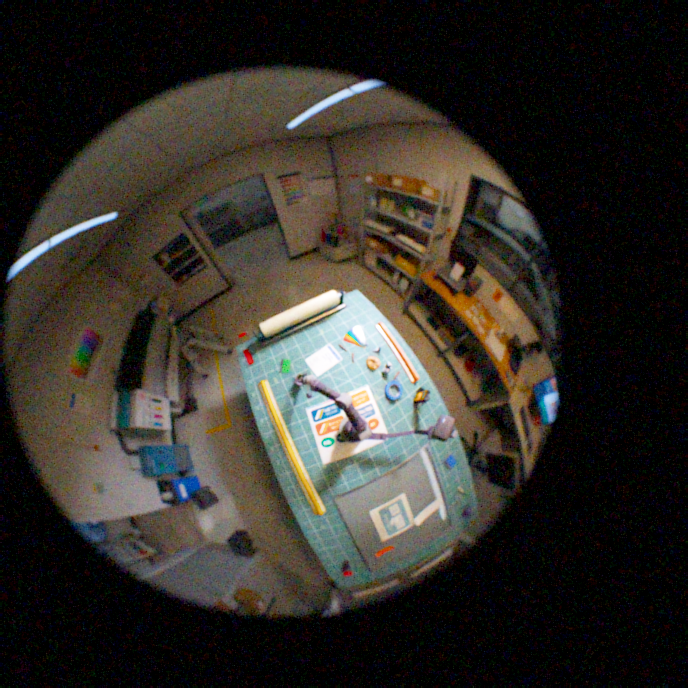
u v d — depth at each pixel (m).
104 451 0.623
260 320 2.538
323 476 0.620
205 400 2.077
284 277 2.960
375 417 0.708
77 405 0.551
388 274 2.113
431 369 1.354
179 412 1.881
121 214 0.782
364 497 0.478
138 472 0.872
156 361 1.700
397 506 0.356
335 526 0.404
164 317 2.206
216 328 2.782
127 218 1.051
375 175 0.899
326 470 0.636
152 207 1.200
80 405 0.593
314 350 1.033
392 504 0.378
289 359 1.053
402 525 0.249
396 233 1.503
